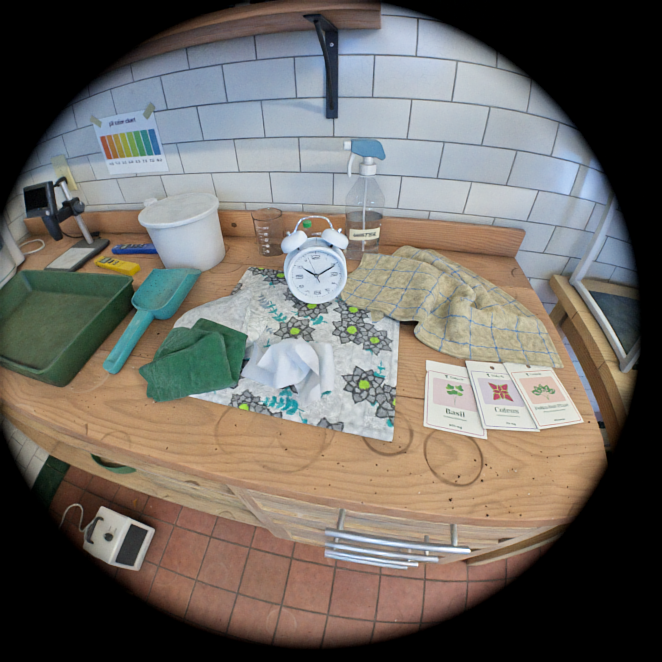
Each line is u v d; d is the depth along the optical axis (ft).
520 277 1.958
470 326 1.543
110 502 3.480
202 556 3.069
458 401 1.268
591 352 1.595
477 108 1.586
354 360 1.455
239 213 2.361
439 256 2.153
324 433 1.196
